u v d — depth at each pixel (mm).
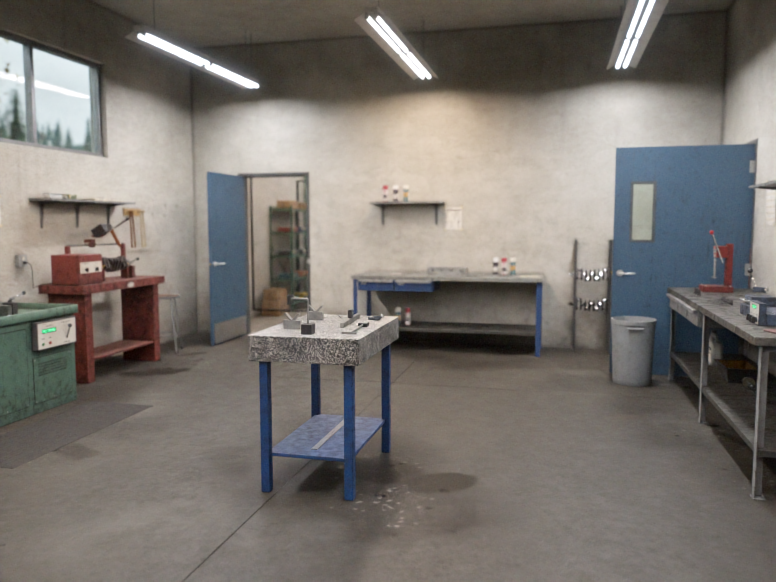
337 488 3838
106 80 7416
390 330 4212
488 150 8247
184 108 8963
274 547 3136
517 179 8196
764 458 4321
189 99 9079
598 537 3232
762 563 2982
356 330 3840
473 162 8303
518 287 8310
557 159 8064
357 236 8742
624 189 6595
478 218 8350
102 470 4125
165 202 8578
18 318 5126
